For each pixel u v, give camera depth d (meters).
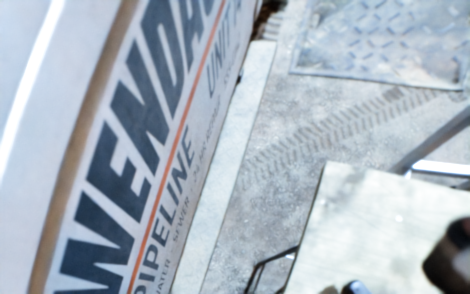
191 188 0.517
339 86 0.928
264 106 1.045
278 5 1.009
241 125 0.707
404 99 0.837
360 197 0.279
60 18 0.118
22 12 0.103
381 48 0.855
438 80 0.785
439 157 0.799
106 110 0.193
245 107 0.702
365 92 0.891
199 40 0.302
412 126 0.831
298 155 0.998
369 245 0.276
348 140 0.925
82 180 0.198
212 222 0.739
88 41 0.143
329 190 0.292
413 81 0.818
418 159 0.640
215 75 0.416
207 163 0.611
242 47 0.555
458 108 0.767
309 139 0.981
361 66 0.885
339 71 0.921
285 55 1.006
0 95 0.112
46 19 0.115
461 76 0.757
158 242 0.432
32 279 0.183
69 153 0.174
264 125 1.047
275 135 1.031
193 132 0.412
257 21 1.047
